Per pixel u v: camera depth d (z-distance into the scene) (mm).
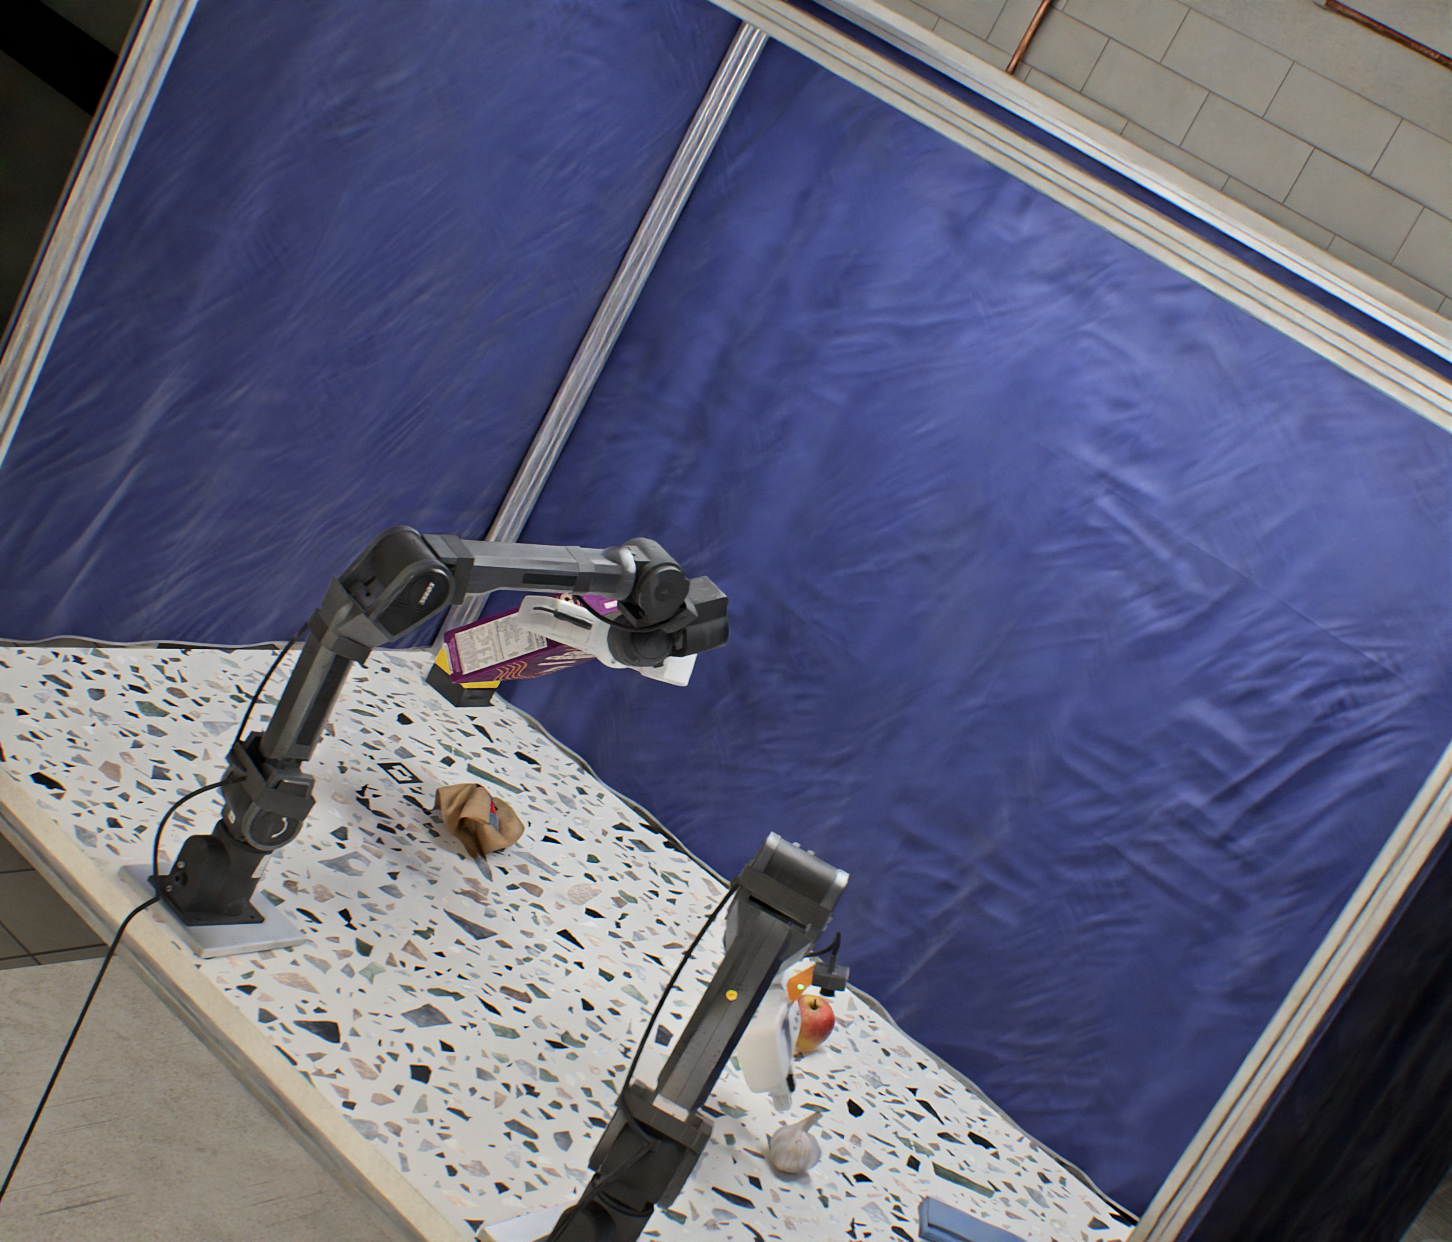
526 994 2537
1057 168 1770
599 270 3112
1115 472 2771
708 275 3095
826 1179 2484
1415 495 2573
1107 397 2780
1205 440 2714
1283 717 2651
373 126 2661
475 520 3219
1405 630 2583
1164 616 2730
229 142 2523
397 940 2507
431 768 2950
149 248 2530
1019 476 2839
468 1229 2088
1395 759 2579
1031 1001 2827
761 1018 2356
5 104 5124
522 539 3268
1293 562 2655
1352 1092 1819
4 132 5125
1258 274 1681
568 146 2937
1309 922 2635
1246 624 2685
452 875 2709
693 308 3107
